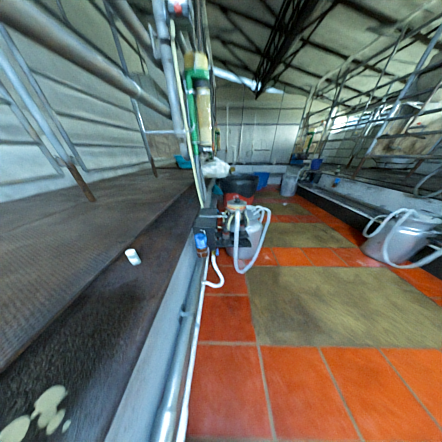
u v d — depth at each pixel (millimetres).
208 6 2257
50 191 1470
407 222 1234
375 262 1433
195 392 663
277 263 1423
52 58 1518
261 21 2186
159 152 2052
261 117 4341
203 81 769
